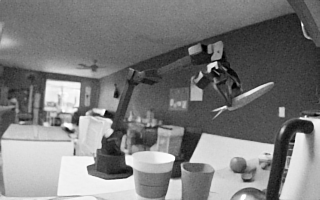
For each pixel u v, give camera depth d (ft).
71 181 1.857
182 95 11.952
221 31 9.360
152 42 12.059
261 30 7.573
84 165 2.474
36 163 4.151
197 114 10.695
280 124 6.554
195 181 1.025
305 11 1.089
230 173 1.873
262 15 7.019
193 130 10.647
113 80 23.976
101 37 11.416
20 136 4.127
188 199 1.034
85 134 7.302
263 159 2.091
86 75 28.350
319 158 0.698
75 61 18.607
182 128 11.127
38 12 7.597
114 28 9.944
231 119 8.673
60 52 15.097
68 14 8.093
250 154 5.297
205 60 1.945
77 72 25.789
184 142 10.891
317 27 1.262
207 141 7.024
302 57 5.945
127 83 2.320
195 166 1.222
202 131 10.213
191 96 11.250
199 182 1.024
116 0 6.989
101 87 28.806
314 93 5.481
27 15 7.763
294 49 6.237
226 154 5.994
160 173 1.084
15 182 3.710
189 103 11.371
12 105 9.791
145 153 1.339
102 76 28.579
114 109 22.579
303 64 5.907
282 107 6.562
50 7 7.247
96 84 30.999
